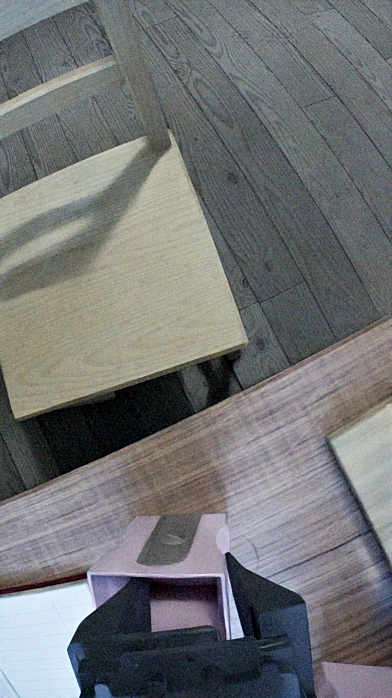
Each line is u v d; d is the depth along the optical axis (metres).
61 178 0.624
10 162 1.148
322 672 0.242
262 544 0.271
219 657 0.111
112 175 0.615
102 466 0.287
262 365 1.015
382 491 0.249
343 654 0.254
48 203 0.622
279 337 1.017
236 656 0.111
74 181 0.621
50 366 0.594
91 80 0.418
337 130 1.056
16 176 1.139
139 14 1.171
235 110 1.090
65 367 0.592
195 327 0.579
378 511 0.248
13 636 0.267
